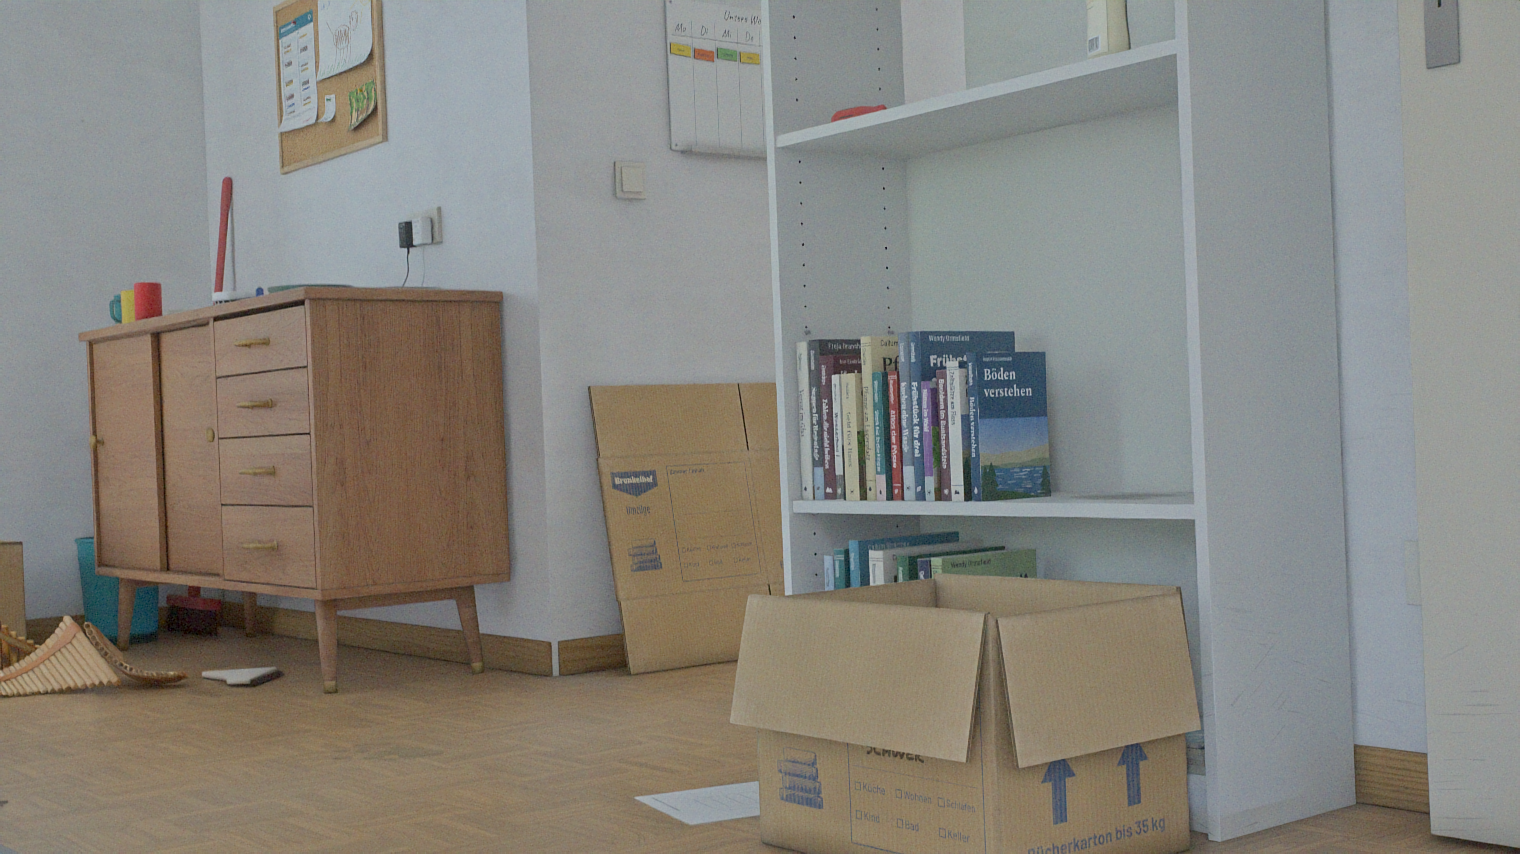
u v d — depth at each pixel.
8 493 4.884
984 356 2.456
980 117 2.543
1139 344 2.548
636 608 3.848
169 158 5.184
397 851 2.253
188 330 4.258
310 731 3.236
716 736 3.004
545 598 3.861
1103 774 2.004
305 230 4.742
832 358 2.682
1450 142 2.051
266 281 4.948
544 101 3.868
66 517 4.978
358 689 3.767
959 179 2.817
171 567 4.393
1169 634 2.062
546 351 3.855
